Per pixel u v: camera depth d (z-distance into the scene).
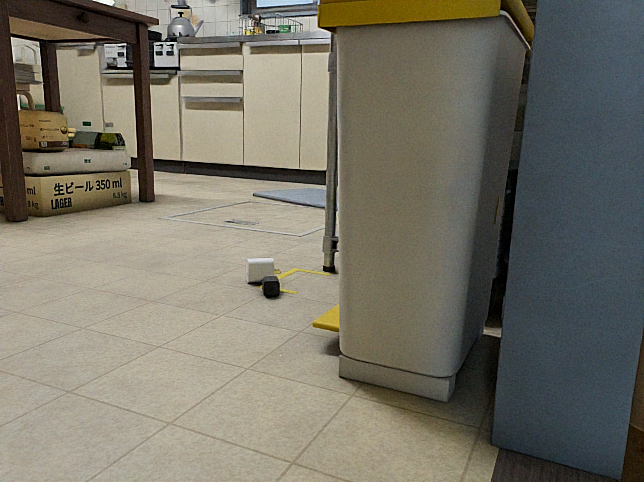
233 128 3.187
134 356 0.755
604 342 0.504
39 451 0.538
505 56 0.617
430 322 0.633
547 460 0.547
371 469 0.522
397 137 0.604
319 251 1.418
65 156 1.849
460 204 0.594
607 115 0.472
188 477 0.503
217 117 3.222
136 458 0.530
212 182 2.983
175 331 0.848
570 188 0.494
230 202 2.250
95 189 1.965
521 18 0.654
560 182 0.497
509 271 0.529
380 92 0.602
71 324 0.866
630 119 0.465
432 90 0.578
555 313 0.518
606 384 0.510
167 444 0.553
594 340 0.508
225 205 2.150
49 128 1.841
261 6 3.636
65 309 0.933
